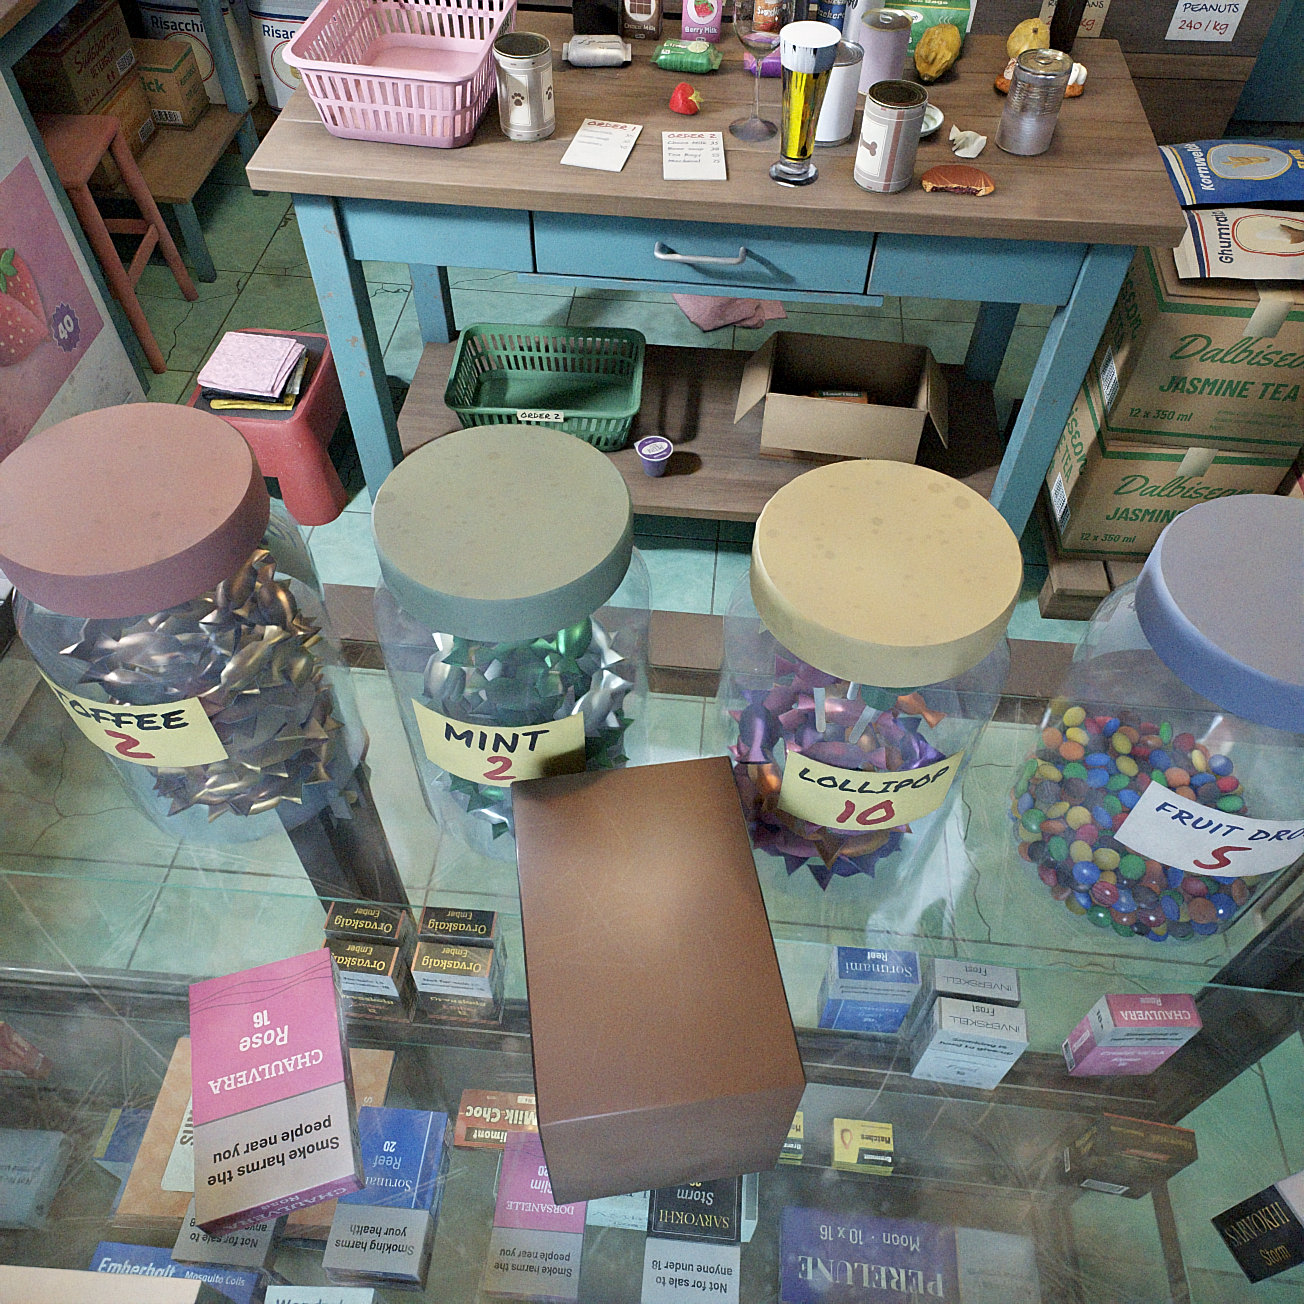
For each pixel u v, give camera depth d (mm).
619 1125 344
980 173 1486
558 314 2627
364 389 1793
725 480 1990
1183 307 1607
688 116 1602
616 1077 342
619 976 363
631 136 1557
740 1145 385
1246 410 1727
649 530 2167
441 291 2146
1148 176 1505
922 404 1941
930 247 1521
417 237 1582
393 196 1495
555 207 1484
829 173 1504
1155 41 2623
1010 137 1528
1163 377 1699
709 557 2123
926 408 1891
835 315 2641
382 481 1950
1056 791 488
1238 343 1641
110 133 2262
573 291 2690
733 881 385
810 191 1473
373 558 2107
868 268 1633
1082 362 1629
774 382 2115
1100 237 1448
